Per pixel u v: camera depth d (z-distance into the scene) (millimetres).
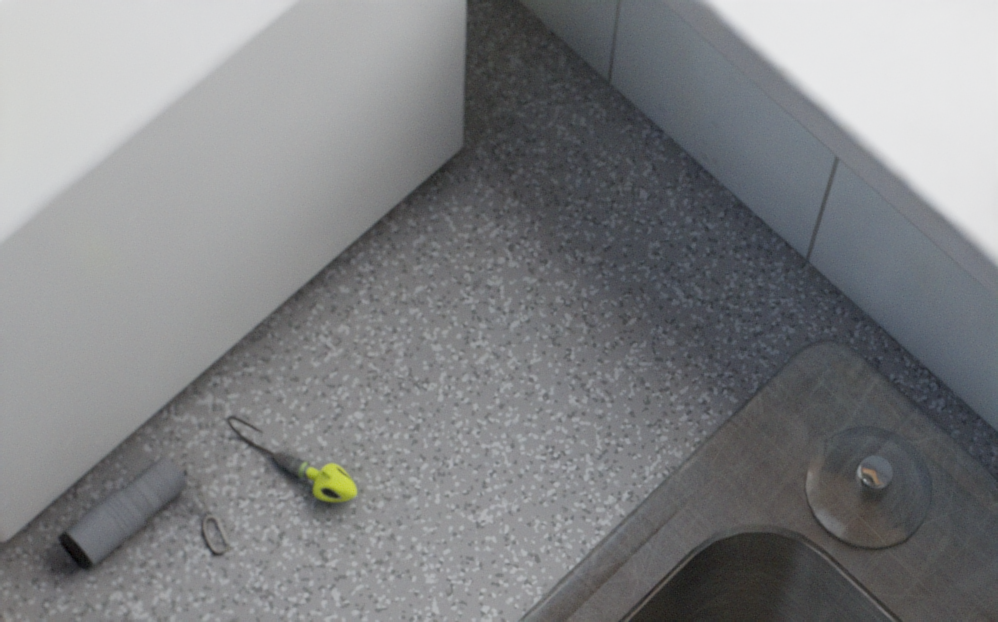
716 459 1319
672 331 1345
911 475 1323
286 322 1319
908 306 1322
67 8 1061
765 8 1162
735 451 1323
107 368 1192
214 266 1205
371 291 1331
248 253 1226
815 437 1332
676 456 1321
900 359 1356
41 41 1054
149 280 1160
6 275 1049
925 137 1150
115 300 1147
